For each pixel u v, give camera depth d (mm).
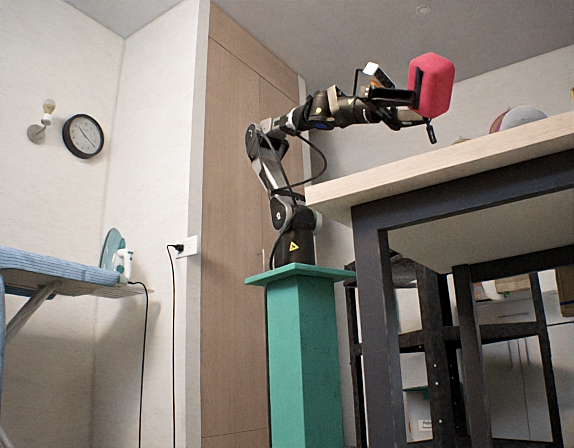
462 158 584
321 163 3690
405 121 930
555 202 733
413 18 2607
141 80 2423
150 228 2047
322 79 3149
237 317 2042
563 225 860
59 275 1419
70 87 2270
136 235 2091
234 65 2474
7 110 1951
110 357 1983
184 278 1847
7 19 2024
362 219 689
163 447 1681
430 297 1649
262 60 2737
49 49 2201
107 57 2519
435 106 842
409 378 2862
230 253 2104
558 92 2790
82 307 2066
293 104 2932
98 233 2237
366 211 689
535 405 2117
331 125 995
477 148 576
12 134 1952
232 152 2288
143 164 2203
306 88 3242
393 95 878
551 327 2177
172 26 2403
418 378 2831
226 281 2038
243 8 2495
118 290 1790
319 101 991
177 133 2117
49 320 1913
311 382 869
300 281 927
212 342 1878
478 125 3047
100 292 1836
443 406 1522
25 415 1714
